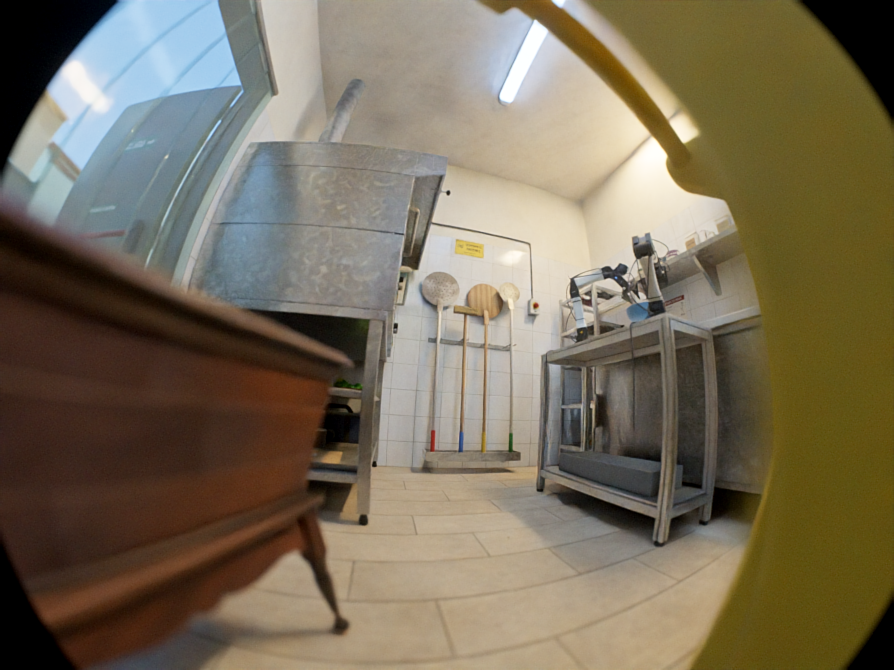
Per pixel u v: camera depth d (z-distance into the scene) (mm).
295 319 1096
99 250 85
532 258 2707
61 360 74
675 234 1783
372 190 1156
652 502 831
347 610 465
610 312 2571
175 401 176
